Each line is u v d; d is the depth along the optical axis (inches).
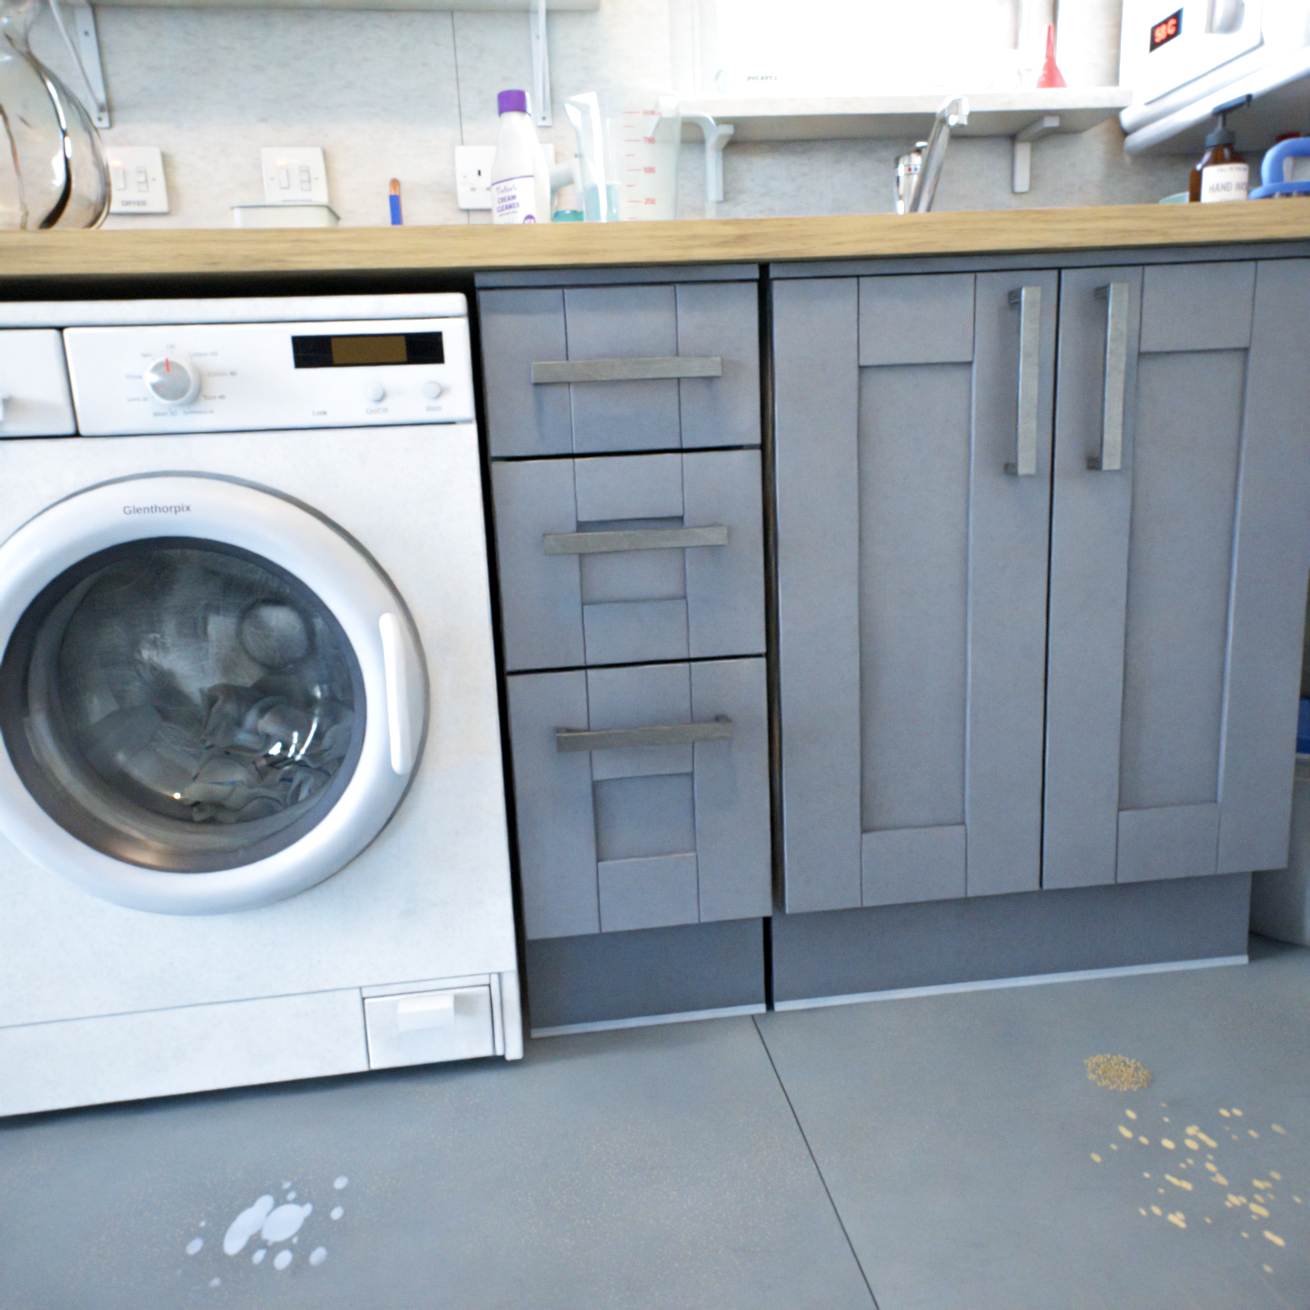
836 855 50.34
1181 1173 41.89
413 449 44.12
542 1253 39.15
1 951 45.93
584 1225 40.40
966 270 46.12
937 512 48.09
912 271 45.83
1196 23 59.21
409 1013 47.70
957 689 49.81
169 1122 47.85
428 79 63.33
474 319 61.67
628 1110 46.95
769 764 51.53
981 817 50.89
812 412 46.27
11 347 41.46
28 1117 48.85
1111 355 46.02
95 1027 47.14
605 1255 38.91
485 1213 41.26
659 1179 42.62
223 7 61.27
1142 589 50.01
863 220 44.06
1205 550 50.02
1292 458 49.40
